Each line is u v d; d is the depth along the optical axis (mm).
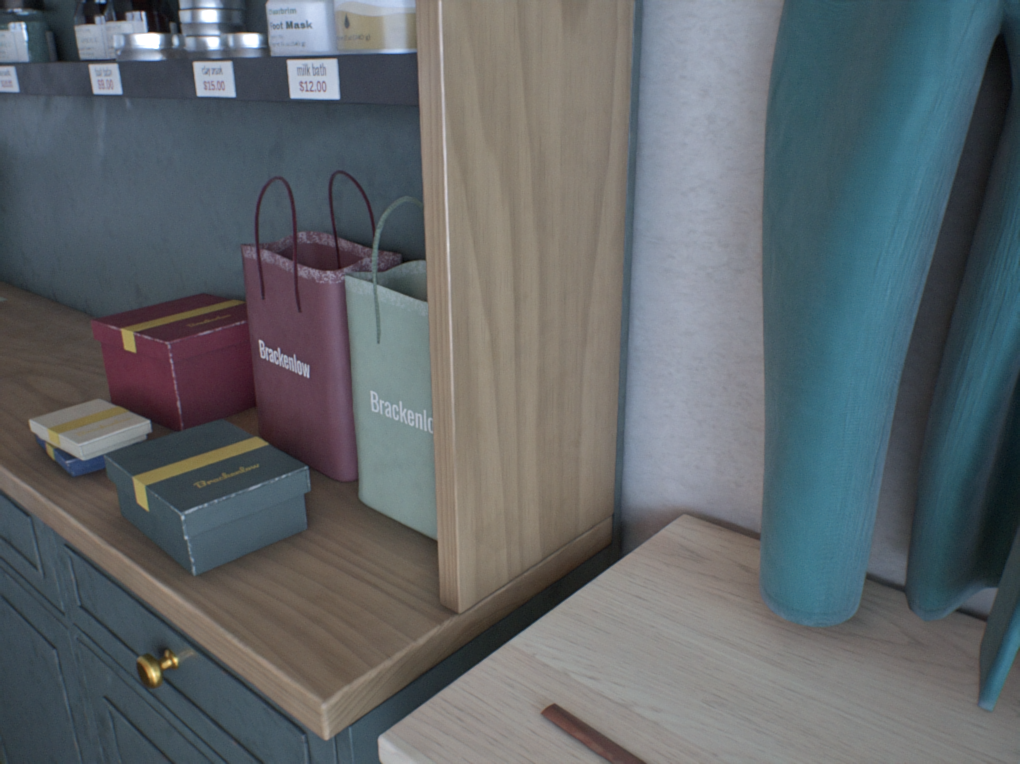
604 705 530
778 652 576
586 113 631
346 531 772
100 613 876
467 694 541
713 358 714
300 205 992
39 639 1047
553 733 508
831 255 477
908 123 424
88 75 826
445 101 523
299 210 996
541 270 633
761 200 649
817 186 495
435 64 518
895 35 426
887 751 492
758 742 500
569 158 628
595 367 717
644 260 733
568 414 703
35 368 1207
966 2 397
